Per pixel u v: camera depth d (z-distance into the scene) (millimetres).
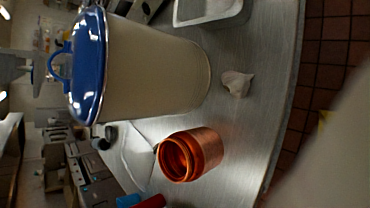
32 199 2448
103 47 201
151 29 298
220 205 355
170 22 510
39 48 5795
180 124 470
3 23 3925
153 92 280
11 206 2086
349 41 674
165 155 375
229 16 244
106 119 267
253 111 308
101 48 199
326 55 767
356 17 635
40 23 5617
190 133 329
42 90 6164
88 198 1986
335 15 714
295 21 246
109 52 211
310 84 837
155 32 298
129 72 235
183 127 460
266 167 283
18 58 1554
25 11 5142
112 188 2287
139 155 655
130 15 523
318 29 790
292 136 908
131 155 702
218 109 372
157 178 556
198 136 328
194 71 344
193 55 352
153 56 266
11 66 1257
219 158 341
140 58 247
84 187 2183
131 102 262
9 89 5248
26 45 5437
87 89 207
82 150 3194
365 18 602
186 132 332
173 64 298
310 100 838
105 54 201
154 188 571
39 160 3680
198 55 369
